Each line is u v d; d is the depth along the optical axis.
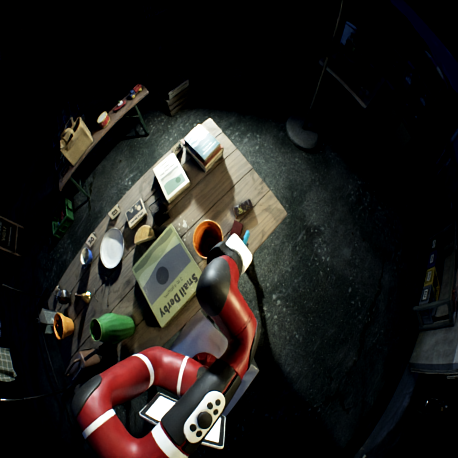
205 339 0.896
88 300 0.836
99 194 1.903
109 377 0.290
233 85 2.263
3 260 1.754
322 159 1.883
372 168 1.847
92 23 2.302
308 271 1.565
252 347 0.364
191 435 0.232
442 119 1.429
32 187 2.166
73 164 1.468
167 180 0.980
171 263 0.830
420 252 1.466
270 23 3.015
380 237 1.593
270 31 2.854
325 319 1.433
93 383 0.238
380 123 1.901
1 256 1.792
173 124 2.102
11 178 2.316
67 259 1.695
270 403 1.264
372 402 1.073
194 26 3.039
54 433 0.877
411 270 1.426
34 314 1.469
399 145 1.662
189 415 0.255
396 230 1.596
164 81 2.402
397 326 1.276
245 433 1.189
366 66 1.464
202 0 3.831
